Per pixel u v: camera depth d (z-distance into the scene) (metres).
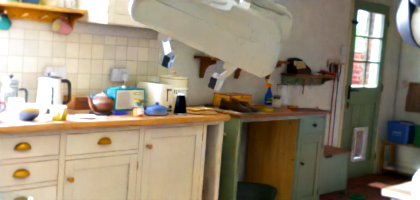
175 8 0.789
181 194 4.257
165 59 0.827
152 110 4.029
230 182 4.691
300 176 5.323
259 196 5.437
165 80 4.522
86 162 3.621
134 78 4.566
